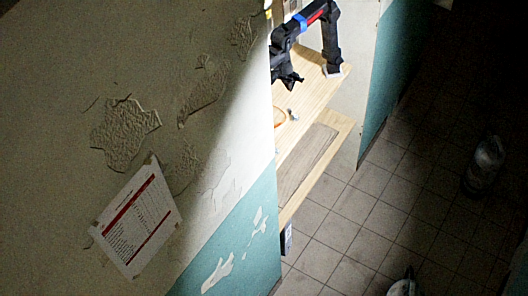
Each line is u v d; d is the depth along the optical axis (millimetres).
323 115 2598
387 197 2787
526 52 3444
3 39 567
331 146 2476
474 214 2667
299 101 2125
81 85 741
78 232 886
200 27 953
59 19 642
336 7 1841
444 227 2638
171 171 1099
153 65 880
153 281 1247
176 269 1338
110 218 959
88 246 935
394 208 2740
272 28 2078
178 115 1027
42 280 837
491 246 2530
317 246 2638
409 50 2817
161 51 882
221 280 1701
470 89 3238
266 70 1289
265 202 1734
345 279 2509
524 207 2652
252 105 1307
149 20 815
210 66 1047
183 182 1168
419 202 2750
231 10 1020
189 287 1476
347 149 2795
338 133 2518
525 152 2889
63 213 826
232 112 1227
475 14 3727
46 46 643
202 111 1101
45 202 772
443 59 3423
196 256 1419
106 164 882
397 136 3039
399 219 2696
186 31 920
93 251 954
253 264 1944
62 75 696
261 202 1698
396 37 2392
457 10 3760
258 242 1870
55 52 663
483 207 2687
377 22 2012
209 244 1464
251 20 1109
